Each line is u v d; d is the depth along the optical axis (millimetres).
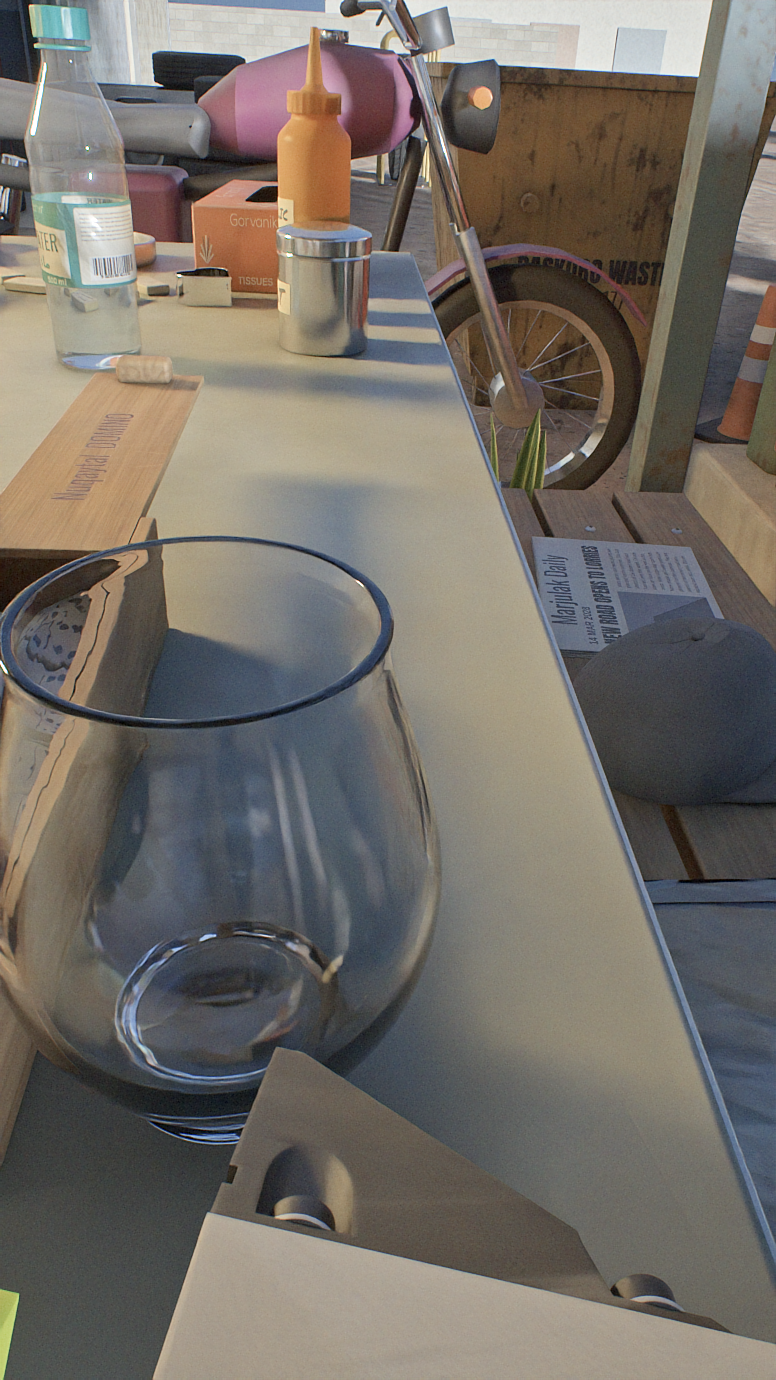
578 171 2813
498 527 477
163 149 1847
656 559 1162
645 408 1621
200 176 1973
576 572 1120
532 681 359
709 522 2396
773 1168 517
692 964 597
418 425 606
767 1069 570
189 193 1976
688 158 1429
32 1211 187
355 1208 78
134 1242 183
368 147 1892
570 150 2782
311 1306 61
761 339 2835
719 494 2334
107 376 513
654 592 1087
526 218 2875
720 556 1195
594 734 798
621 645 832
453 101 1876
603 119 2743
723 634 787
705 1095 215
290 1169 87
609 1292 73
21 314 807
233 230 892
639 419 1653
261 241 897
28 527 348
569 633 998
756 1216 194
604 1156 202
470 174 2803
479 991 237
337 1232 72
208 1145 200
